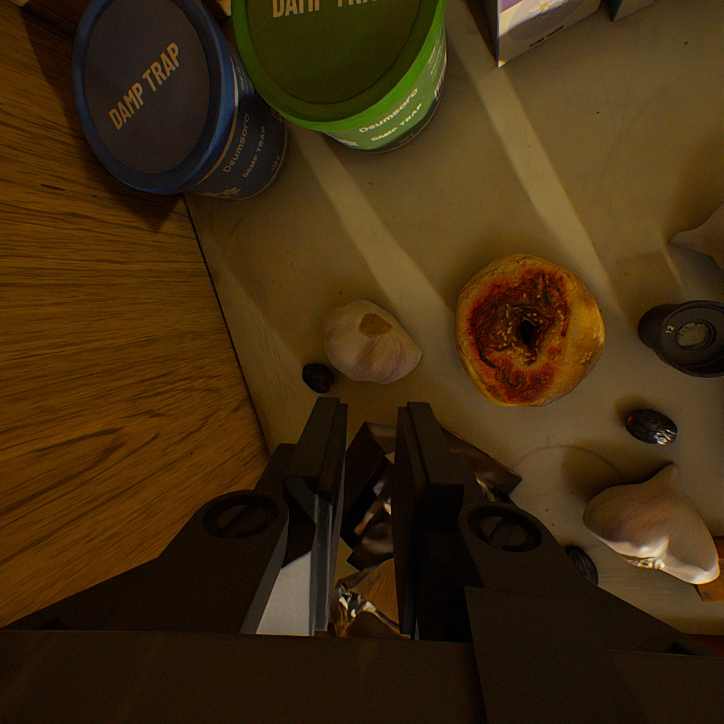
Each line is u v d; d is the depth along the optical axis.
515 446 0.282
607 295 0.243
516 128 0.239
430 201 0.263
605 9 0.214
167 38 0.206
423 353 0.288
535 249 0.250
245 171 0.255
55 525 0.192
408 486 0.065
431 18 0.167
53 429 0.200
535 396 0.236
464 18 0.235
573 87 0.226
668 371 0.242
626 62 0.216
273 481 0.068
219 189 0.258
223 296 0.330
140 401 0.248
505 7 0.185
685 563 0.216
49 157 0.229
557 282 0.221
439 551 0.053
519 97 0.235
